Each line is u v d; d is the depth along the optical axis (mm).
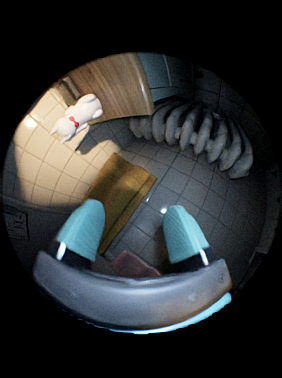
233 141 98
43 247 158
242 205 172
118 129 338
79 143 229
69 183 280
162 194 315
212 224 218
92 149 299
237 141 84
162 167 350
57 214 262
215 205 234
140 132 328
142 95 55
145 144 426
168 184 319
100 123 243
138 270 172
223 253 150
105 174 289
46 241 191
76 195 343
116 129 329
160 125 228
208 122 124
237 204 188
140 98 62
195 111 143
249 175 170
